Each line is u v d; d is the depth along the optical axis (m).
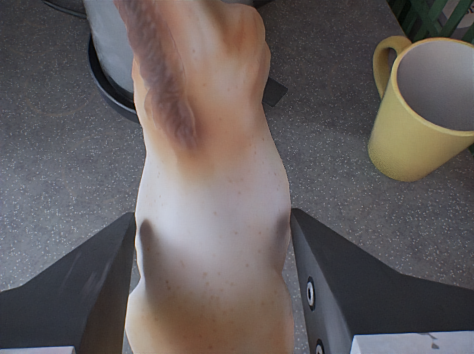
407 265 0.389
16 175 0.417
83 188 0.413
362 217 0.407
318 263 0.103
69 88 0.460
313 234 0.118
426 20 0.573
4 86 0.459
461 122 0.392
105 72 0.434
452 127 0.405
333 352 0.091
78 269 0.101
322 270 0.100
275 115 0.452
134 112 0.424
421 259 0.392
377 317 0.084
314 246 0.111
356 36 0.499
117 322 0.108
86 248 0.111
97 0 0.343
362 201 0.414
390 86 0.343
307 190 0.417
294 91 0.465
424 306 0.086
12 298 0.090
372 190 0.419
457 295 0.090
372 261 0.104
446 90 0.394
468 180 0.426
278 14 0.510
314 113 0.454
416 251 0.395
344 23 0.506
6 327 0.081
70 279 0.097
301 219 0.128
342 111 0.456
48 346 0.078
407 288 0.092
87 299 0.089
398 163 0.391
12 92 0.456
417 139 0.344
